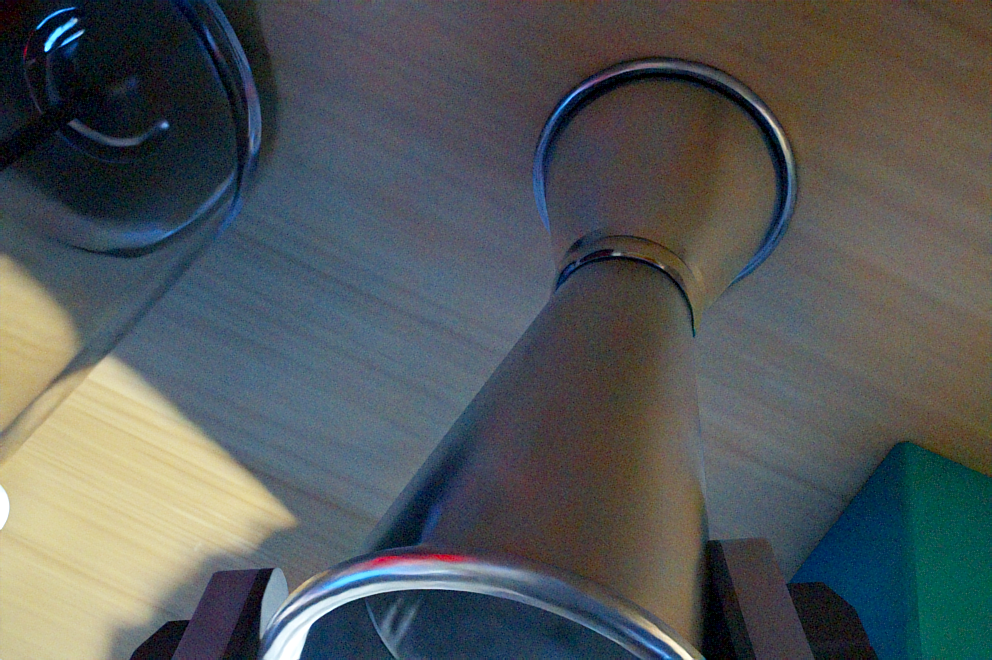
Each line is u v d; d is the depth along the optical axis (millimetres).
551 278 214
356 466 255
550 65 190
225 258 231
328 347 238
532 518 100
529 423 115
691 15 180
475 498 103
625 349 132
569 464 108
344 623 117
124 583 302
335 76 202
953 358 202
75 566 303
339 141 209
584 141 181
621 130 177
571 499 103
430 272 220
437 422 242
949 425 210
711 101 180
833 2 173
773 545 237
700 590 106
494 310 222
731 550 117
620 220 163
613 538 101
